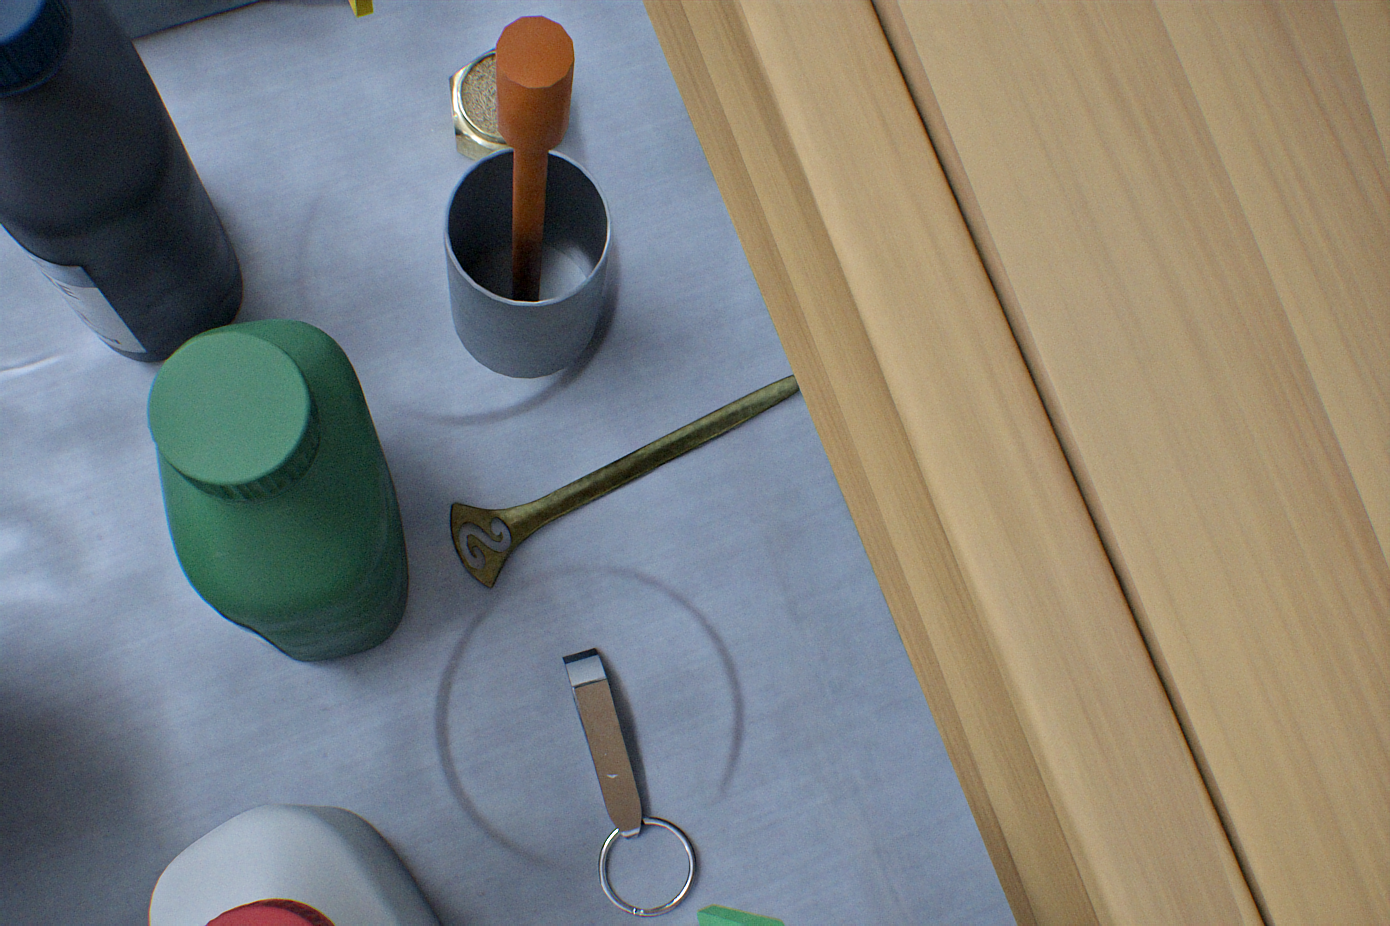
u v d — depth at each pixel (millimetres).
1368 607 220
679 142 535
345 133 522
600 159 531
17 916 468
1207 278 226
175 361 331
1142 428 221
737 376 523
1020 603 215
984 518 216
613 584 506
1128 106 230
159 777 480
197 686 486
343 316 511
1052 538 217
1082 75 230
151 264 428
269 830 361
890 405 224
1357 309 228
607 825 492
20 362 497
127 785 478
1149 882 210
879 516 247
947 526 218
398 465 505
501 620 500
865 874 498
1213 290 226
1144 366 223
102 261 412
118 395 499
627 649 503
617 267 525
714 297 527
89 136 378
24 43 344
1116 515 218
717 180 269
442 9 534
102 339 489
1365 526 222
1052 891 230
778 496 517
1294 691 217
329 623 411
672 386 520
